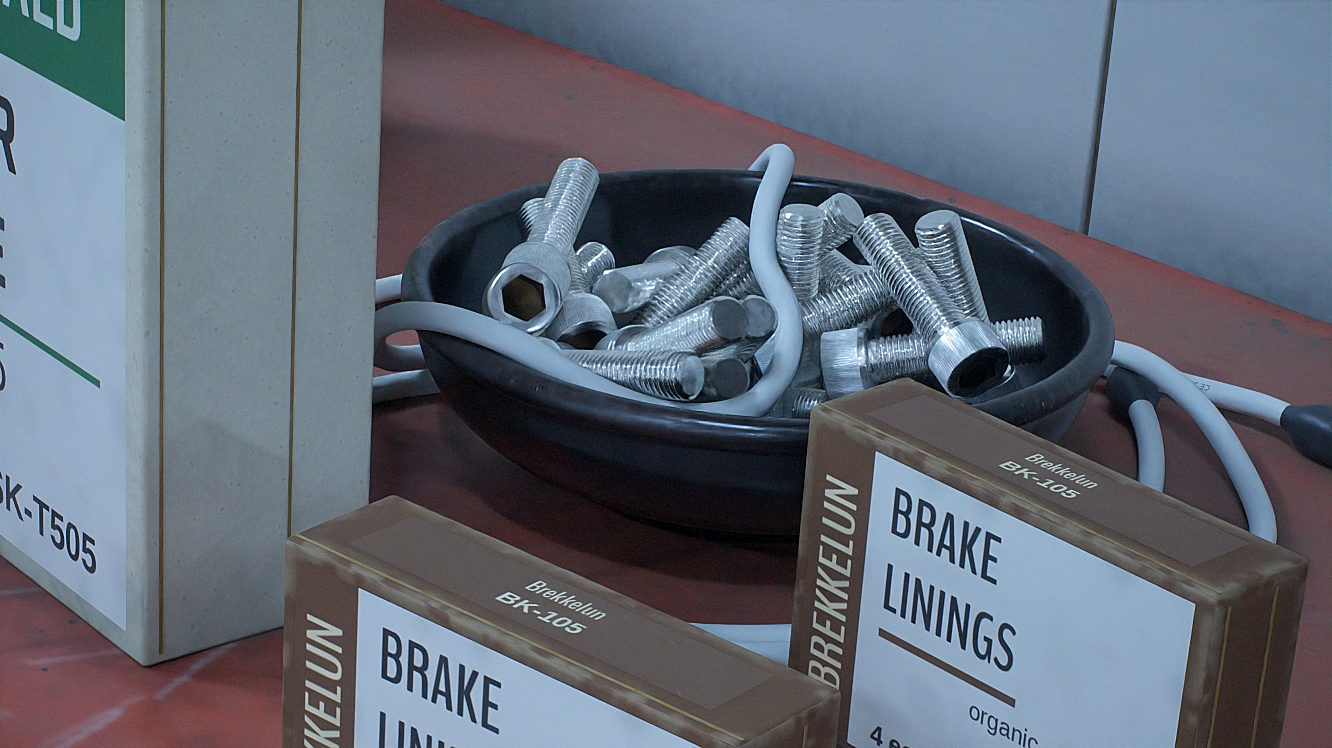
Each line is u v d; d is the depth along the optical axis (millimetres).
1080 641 621
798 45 1089
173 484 683
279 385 692
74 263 681
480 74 1113
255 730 674
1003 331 772
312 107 672
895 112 1065
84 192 671
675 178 867
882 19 1059
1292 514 811
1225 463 821
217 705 683
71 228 679
